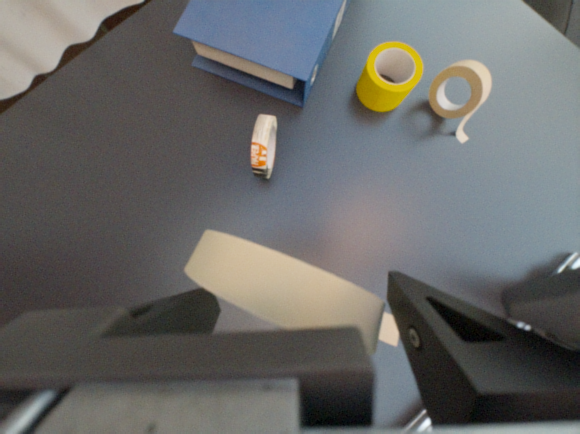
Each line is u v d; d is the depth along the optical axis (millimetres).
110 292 388
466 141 412
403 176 406
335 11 368
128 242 399
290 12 369
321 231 395
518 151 408
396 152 412
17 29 378
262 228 398
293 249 392
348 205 401
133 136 426
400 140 415
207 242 77
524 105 420
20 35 384
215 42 364
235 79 434
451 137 414
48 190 415
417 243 390
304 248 392
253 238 396
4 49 387
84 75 445
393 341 140
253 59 359
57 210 409
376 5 454
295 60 357
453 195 399
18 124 434
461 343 51
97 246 399
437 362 55
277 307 56
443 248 388
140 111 432
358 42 443
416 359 67
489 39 439
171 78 440
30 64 424
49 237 403
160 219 403
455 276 381
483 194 399
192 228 400
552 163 404
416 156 410
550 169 402
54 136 429
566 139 409
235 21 369
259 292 58
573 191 396
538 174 402
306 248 392
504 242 387
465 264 383
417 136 415
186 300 72
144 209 406
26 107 438
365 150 413
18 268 396
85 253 398
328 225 397
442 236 390
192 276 71
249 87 434
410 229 393
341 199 402
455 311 61
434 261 385
